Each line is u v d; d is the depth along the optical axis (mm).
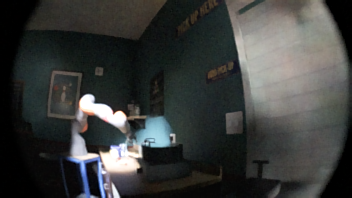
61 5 1494
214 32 1055
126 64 2726
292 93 533
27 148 1425
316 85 432
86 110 1316
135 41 2898
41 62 1830
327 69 382
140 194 601
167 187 714
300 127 482
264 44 664
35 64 1751
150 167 804
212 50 1065
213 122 1001
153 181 794
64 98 2024
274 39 612
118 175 865
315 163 381
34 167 1414
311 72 452
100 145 2217
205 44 1136
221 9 996
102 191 1543
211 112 1027
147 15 2210
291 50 535
